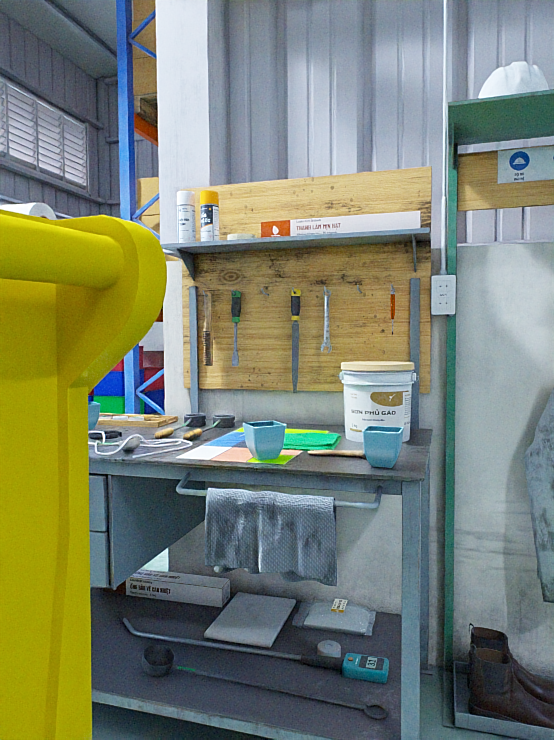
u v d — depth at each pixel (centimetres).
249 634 178.5
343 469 132.0
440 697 176.3
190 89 206.7
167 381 216.3
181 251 198.5
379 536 195.8
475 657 164.0
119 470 148.5
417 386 186.3
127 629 186.0
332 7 207.3
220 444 163.4
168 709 148.2
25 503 76.5
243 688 154.4
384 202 187.5
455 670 187.1
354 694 151.4
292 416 202.6
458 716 161.6
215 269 206.2
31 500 77.3
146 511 166.8
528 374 179.2
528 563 182.3
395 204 186.5
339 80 207.6
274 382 202.0
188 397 214.1
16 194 916.5
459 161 179.5
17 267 60.8
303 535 125.6
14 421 74.4
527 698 161.1
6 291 72.7
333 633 182.5
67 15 930.7
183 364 212.0
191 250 200.4
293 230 185.8
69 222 77.8
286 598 202.5
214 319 207.4
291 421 202.8
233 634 178.5
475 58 193.9
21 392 75.2
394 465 135.7
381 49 202.7
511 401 181.1
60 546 81.4
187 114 207.6
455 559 188.8
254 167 218.8
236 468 136.7
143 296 74.4
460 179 179.7
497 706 161.7
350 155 208.0
